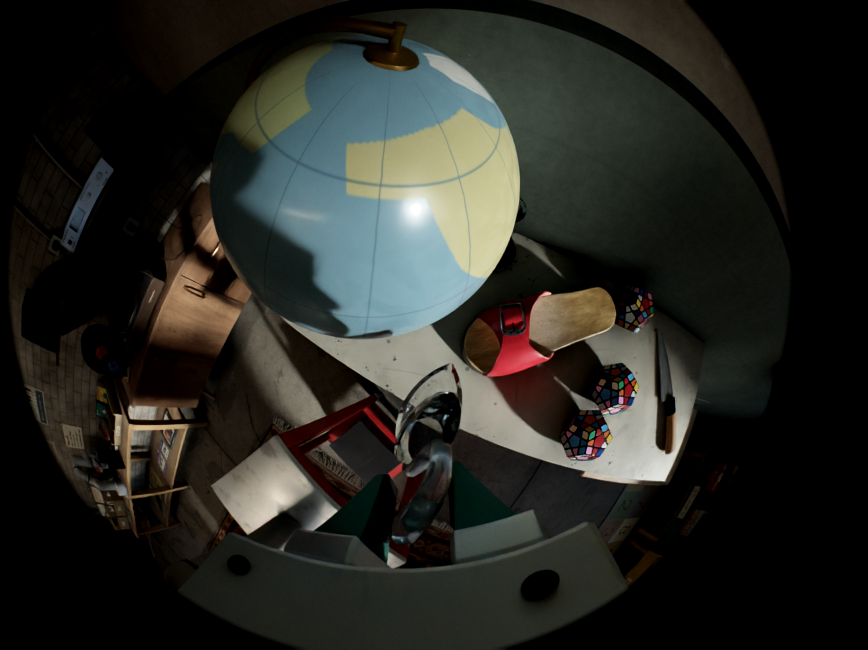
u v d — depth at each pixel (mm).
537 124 204
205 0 113
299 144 73
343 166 76
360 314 112
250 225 87
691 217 132
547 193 281
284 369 1253
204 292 939
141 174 601
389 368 334
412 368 330
